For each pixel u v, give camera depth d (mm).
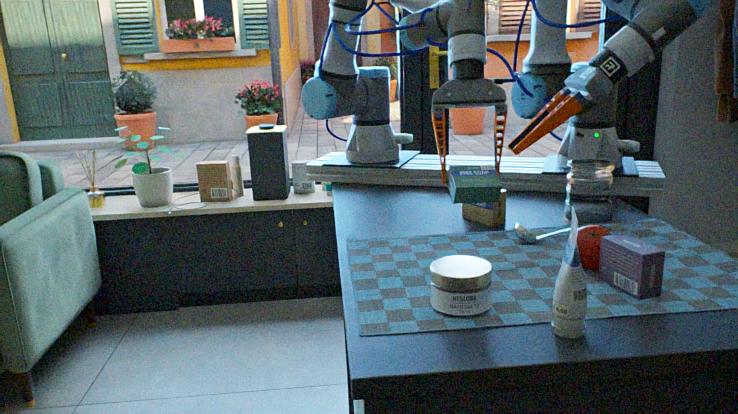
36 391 2050
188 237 2553
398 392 588
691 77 2745
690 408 638
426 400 607
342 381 2040
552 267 829
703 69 2740
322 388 2003
